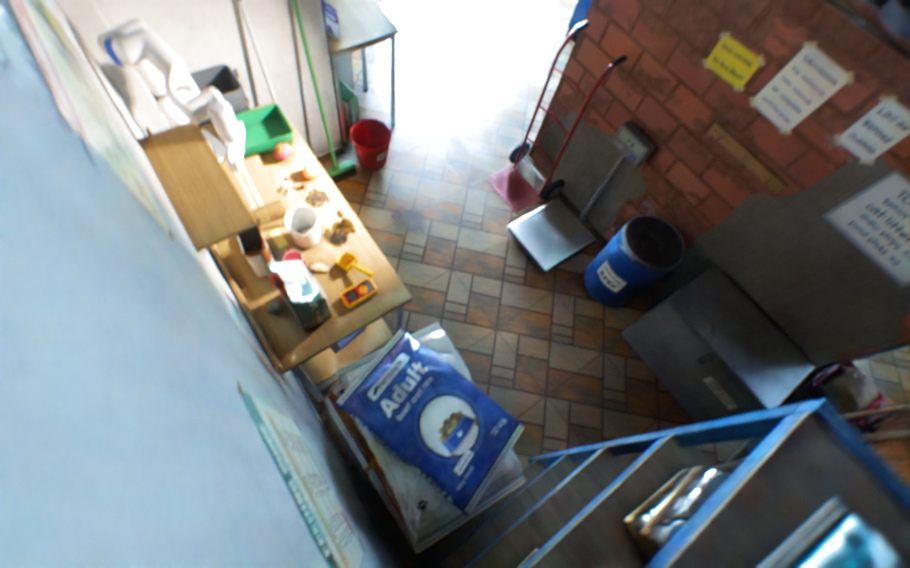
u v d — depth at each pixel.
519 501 1.780
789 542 0.641
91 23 1.576
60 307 0.350
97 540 0.244
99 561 0.237
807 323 2.218
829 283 2.037
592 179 2.983
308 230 1.920
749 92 1.932
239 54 2.178
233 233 1.389
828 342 2.175
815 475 0.743
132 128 1.551
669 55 2.145
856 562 0.606
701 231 2.473
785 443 0.761
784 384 2.184
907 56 1.473
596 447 1.642
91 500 0.258
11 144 0.440
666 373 2.632
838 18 1.575
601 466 1.516
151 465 0.349
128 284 0.546
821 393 2.301
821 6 1.599
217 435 0.549
